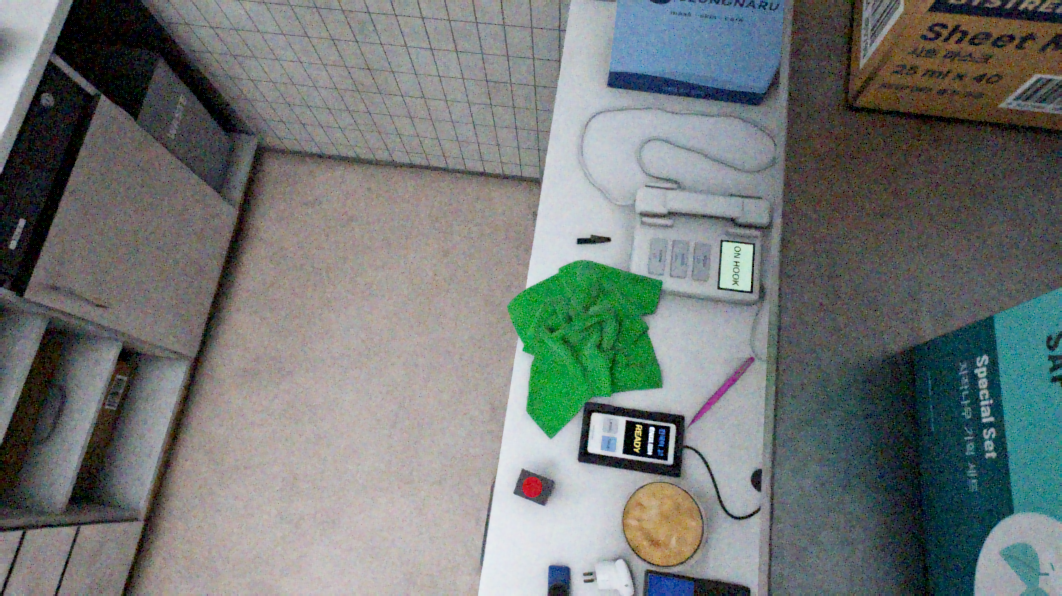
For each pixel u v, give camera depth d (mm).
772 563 353
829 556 353
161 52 1690
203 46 1666
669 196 1012
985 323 317
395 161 2122
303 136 2054
